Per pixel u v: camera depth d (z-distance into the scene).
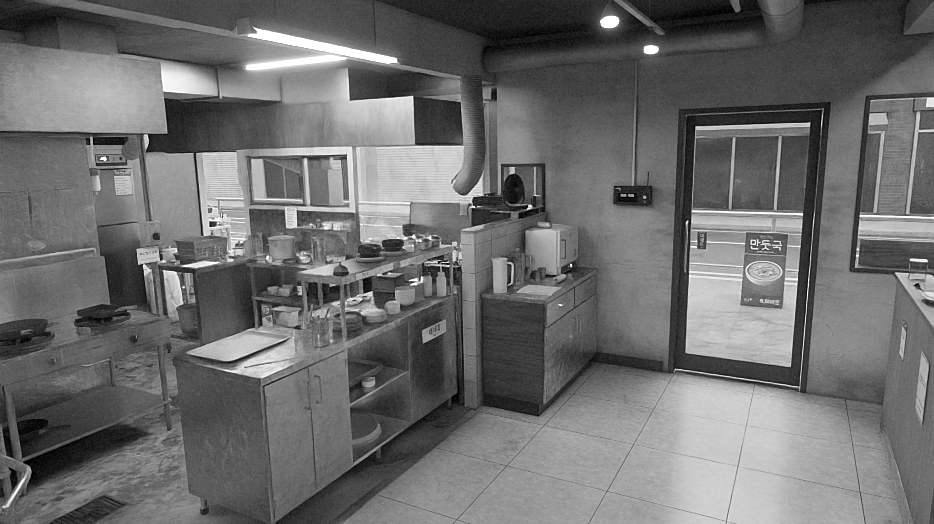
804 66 4.217
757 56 4.344
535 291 4.281
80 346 3.537
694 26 4.298
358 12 3.680
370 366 3.813
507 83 5.294
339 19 3.537
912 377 3.051
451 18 4.376
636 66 4.741
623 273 5.075
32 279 3.882
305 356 3.011
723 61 4.455
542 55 4.835
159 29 3.780
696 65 4.546
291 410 2.911
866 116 4.085
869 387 4.347
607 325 5.217
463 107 4.919
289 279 6.145
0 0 3.022
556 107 5.118
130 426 4.220
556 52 4.774
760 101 4.382
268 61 4.932
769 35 3.924
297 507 3.210
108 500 3.311
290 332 3.423
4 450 3.232
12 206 3.799
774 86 4.324
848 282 4.303
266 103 6.116
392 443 3.897
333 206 5.752
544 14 4.307
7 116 2.978
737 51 4.400
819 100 4.208
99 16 3.403
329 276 3.222
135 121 3.548
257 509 2.893
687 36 4.303
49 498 3.343
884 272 4.182
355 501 3.255
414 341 3.843
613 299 5.154
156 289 3.974
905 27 3.842
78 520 3.133
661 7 4.164
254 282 5.761
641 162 4.856
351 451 3.330
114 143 6.996
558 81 5.073
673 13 4.358
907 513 2.904
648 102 4.755
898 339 3.525
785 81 4.287
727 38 4.189
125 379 5.119
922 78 3.918
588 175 5.081
